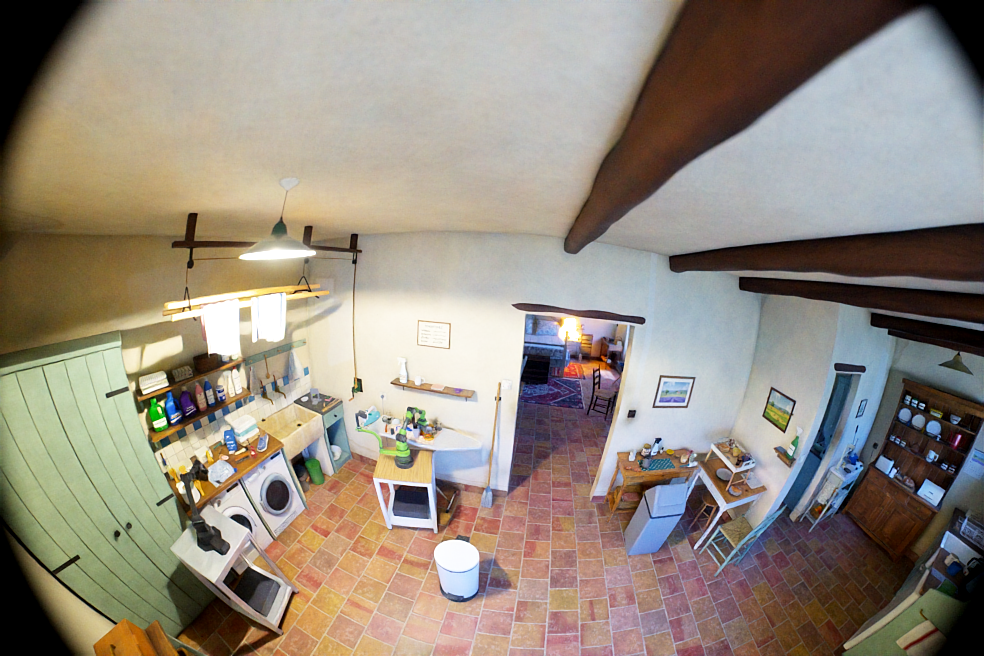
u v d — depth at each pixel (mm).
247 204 803
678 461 2277
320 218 1529
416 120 516
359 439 2984
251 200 774
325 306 2735
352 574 1319
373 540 1826
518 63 300
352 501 2274
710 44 89
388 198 1272
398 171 889
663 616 949
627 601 1238
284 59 145
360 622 857
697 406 2427
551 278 2414
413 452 2386
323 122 410
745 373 2285
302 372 2599
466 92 406
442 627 1034
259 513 1174
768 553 1046
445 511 2500
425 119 516
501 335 2548
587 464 3567
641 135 373
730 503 1482
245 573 622
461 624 1095
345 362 2812
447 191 1205
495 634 1025
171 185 261
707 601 909
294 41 119
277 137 386
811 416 1095
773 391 1758
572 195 1125
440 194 1255
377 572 1448
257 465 1309
